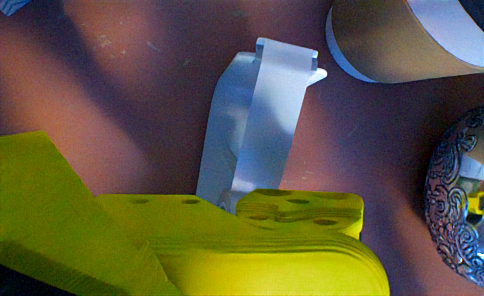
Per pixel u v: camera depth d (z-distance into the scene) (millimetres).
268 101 118
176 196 66
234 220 52
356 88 179
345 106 177
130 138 158
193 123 164
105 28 158
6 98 149
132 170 158
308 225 55
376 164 179
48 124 152
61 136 153
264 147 123
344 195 67
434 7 95
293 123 121
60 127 153
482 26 84
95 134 156
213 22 168
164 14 164
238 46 169
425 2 97
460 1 83
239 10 170
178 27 164
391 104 182
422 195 183
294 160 171
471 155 143
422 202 183
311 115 174
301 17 176
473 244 140
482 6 80
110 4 159
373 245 177
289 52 117
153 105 161
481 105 157
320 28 177
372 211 177
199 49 166
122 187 157
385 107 182
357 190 176
